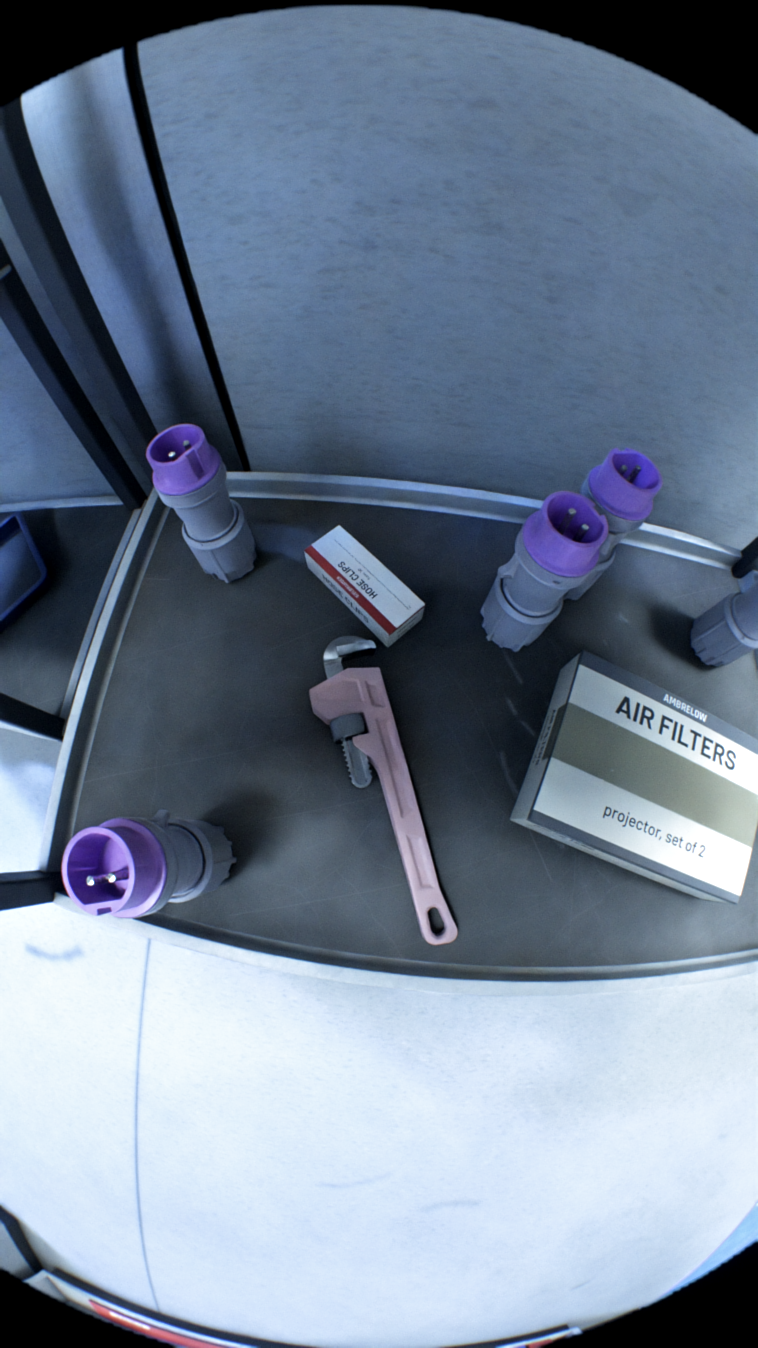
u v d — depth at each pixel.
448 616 0.404
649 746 0.309
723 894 0.267
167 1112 0.411
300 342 0.325
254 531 0.442
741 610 0.308
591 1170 0.355
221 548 0.359
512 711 0.374
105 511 0.515
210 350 0.379
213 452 0.300
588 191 0.155
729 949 0.292
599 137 0.109
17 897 0.262
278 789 0.359
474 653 0.392
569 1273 0.251
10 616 0.452
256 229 0.222
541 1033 0.443
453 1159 0.385
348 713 0.353
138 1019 0.458
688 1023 0.423
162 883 0.207
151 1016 0.460
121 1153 0.379
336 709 0.354
